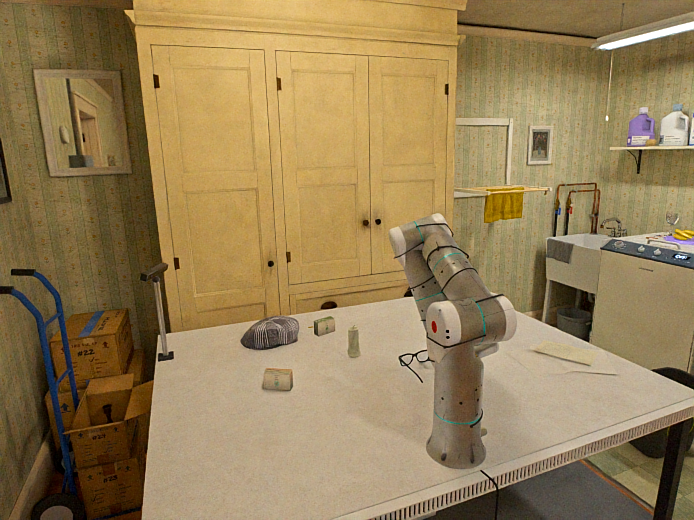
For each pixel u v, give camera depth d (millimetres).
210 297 2331
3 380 1829
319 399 1449
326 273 2538
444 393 1098
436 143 2617
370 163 2495
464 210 3377
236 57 2136
